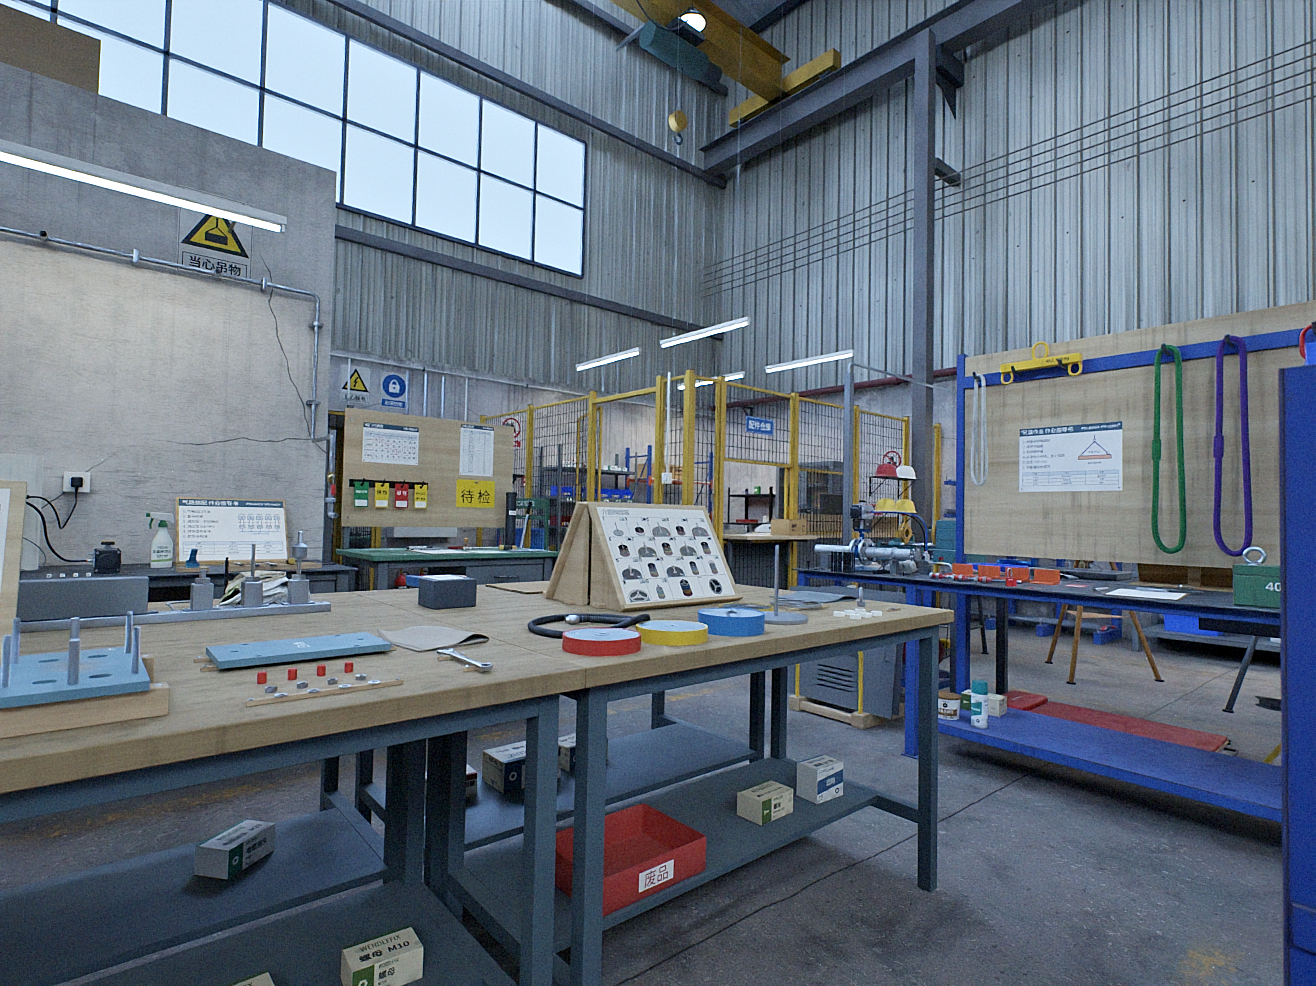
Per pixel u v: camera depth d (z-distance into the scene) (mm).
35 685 771
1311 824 483
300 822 1801
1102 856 2156
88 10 5725
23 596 1335
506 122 8281
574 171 8924
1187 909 1867
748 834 1786
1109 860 2132
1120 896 1926
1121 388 2931
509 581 3568
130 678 811
